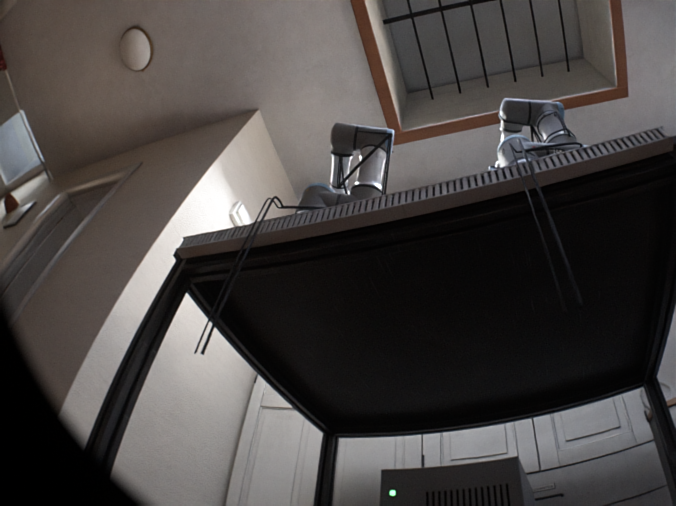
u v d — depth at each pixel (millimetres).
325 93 2348
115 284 1069
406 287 851
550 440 1120
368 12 2165
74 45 2077
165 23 2090
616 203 765
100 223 1520
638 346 1011
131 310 1041
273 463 1167
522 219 719
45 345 788
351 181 2621
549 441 1118
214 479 1038
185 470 926
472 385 1052
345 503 1009
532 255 817
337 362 990
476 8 2975
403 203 728
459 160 2567
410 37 3007
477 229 726
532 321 918
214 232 806
